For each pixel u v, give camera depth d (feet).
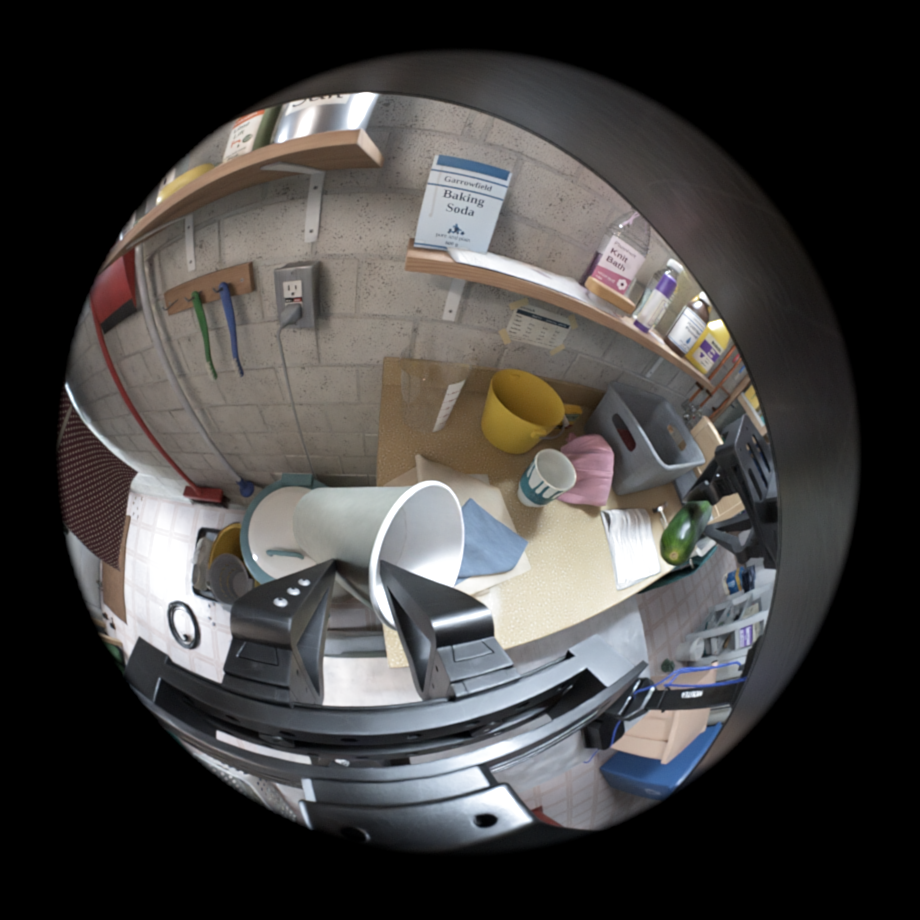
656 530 1.631
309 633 0.230
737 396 2.375
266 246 0.757
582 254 1.107
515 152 0.578
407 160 0.589
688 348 1.165
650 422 2.246
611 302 0.933
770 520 0.245
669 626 3.732
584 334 1.655
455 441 1.621
